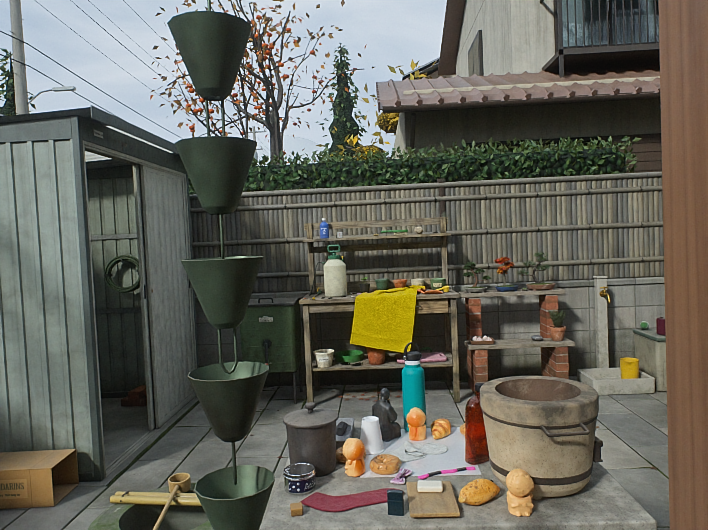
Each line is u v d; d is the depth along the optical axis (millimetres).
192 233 5037
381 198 4949
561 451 1245
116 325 4846
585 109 7242
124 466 3317
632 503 1251
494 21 9723
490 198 4894
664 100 373
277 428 3871
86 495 2949
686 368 360
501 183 4881
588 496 1293
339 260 4460
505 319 4918
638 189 4832
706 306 335
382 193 4942
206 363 5049
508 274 4934
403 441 1686
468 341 4533
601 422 3712
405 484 1398
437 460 1532
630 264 4882
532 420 1243
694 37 335
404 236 4589
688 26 341
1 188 3076
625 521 1177
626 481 2829
